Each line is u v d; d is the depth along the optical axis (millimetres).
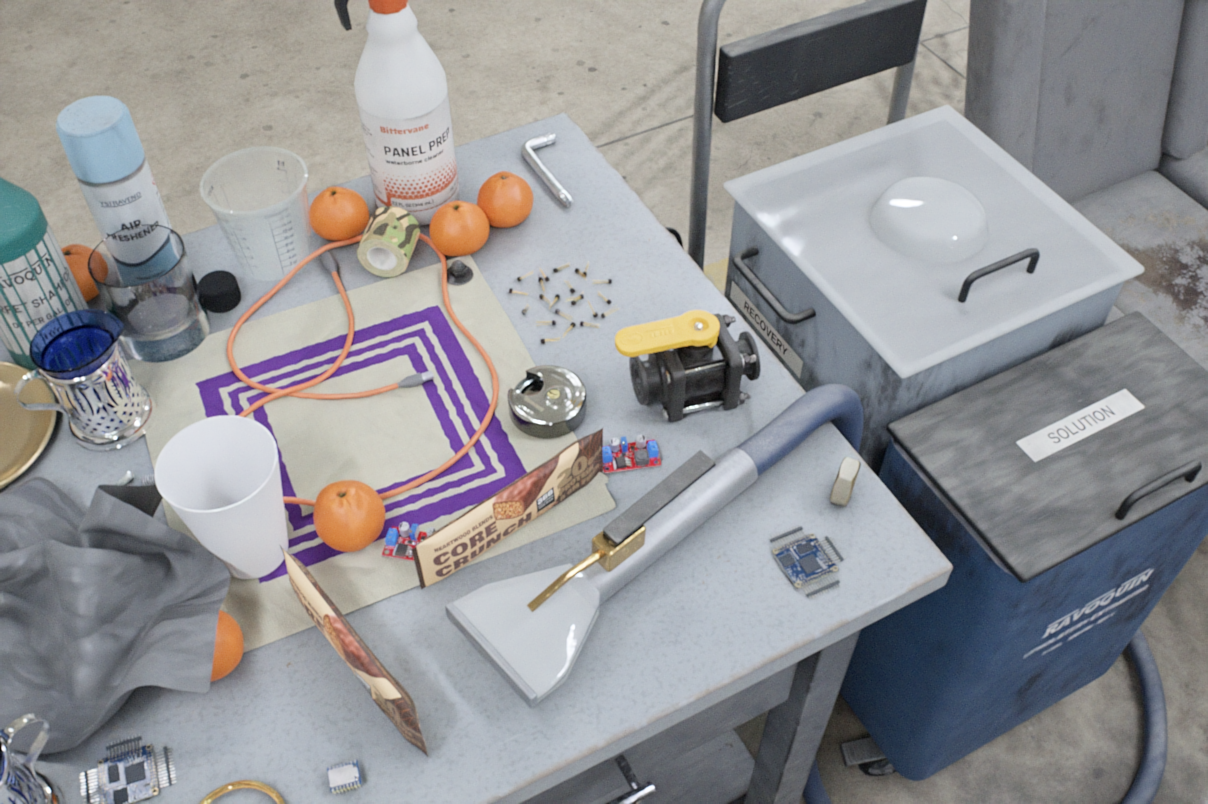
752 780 1351
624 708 855
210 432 885
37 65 2798
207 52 2826
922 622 1327
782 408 1041
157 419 1033
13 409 1041
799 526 957
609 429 1026
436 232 1142
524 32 2874
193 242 1187
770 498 977
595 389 1056
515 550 944
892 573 929
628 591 919
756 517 965
